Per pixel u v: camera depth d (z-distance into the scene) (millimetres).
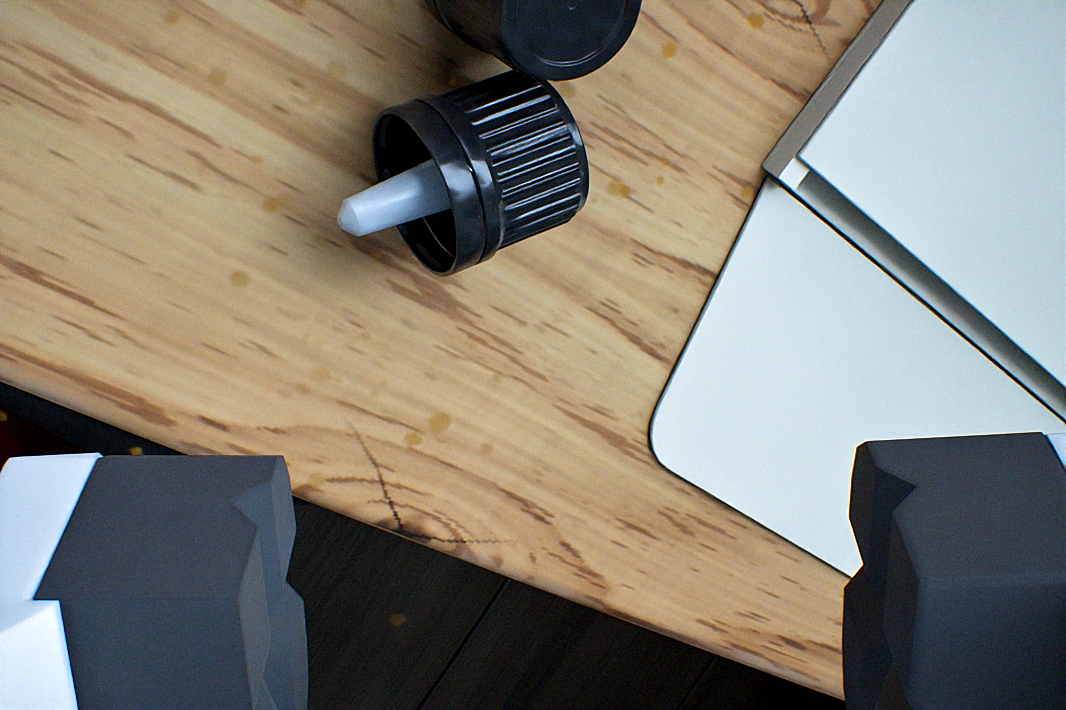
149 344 223
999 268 282
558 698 1396
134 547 83
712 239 258
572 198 218
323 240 228
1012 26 259
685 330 264
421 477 253
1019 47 262
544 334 252
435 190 215
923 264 280
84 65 202
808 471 289
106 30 201
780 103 253
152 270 218
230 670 80
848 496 297
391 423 246
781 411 280
